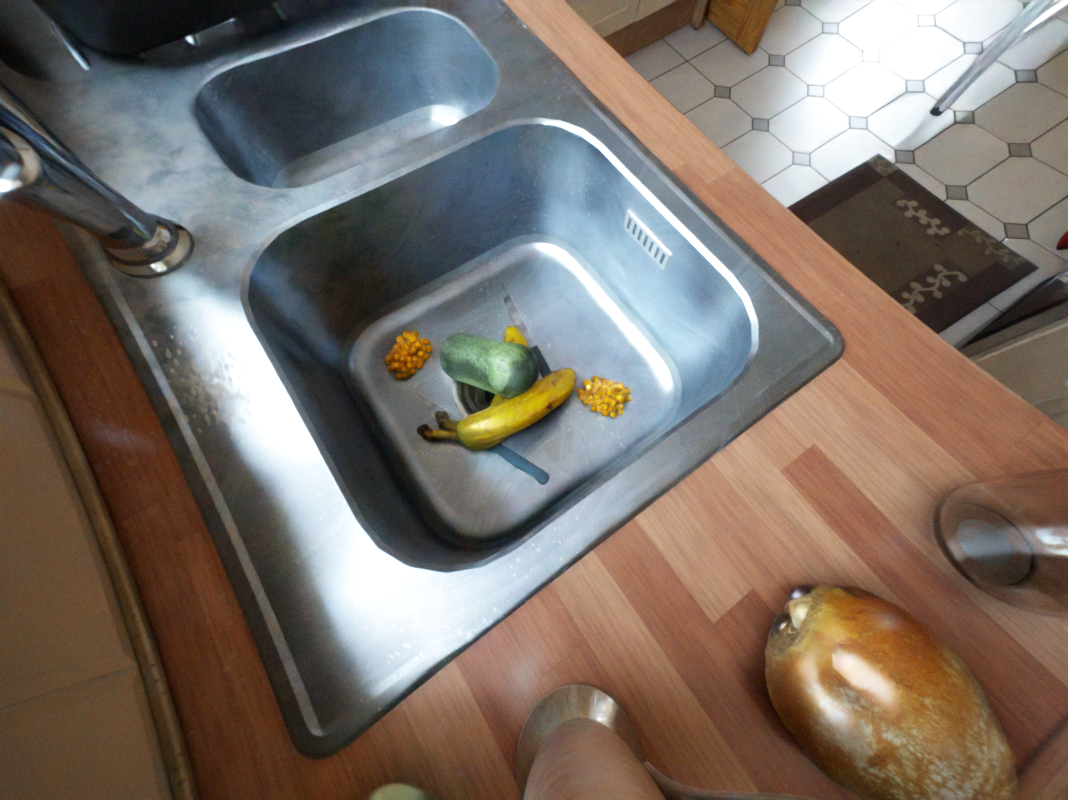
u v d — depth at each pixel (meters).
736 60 1.866
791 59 1.870
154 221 0.337
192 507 0.286
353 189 0.384
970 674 0.230
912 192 1.613
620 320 0.524
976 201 1.607
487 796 0.237
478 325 0.522
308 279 0.412
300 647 0.257
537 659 0.260
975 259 1.509
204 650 0.259
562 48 0.463
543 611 0.269
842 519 0.295
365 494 0.318
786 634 0.250
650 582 0.277
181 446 0.297
